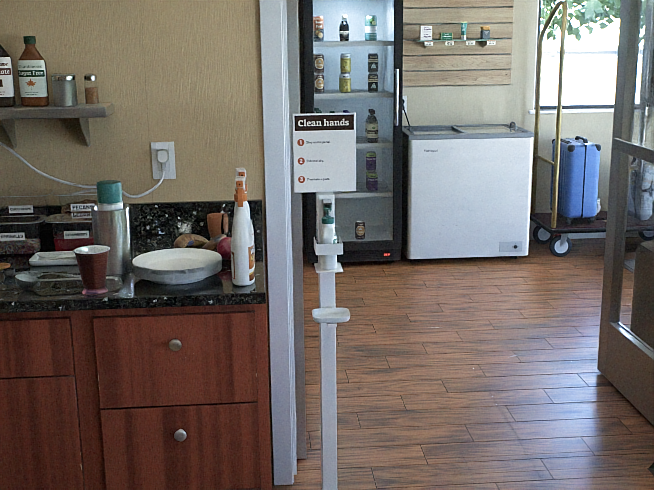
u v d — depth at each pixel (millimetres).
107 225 2309
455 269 5645
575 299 5006
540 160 6260
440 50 6004
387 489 2996
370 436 3382
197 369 2236
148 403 2247
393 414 3569
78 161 2734
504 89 6121
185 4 2648
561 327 4553
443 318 4716
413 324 4629
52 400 2226
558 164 5706
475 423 3480
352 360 4146
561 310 4820
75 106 2581
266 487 2349
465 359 4140
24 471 2266
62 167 2734
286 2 2808
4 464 2257
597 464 3146
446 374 3967
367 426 3466
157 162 2747
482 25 5986
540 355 4176
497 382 3871
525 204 5712
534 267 5666
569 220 5870
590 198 5828
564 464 3149
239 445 2294
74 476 2279
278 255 2839
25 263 2466
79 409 2257
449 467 3139
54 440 2252
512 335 4447
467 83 6071
